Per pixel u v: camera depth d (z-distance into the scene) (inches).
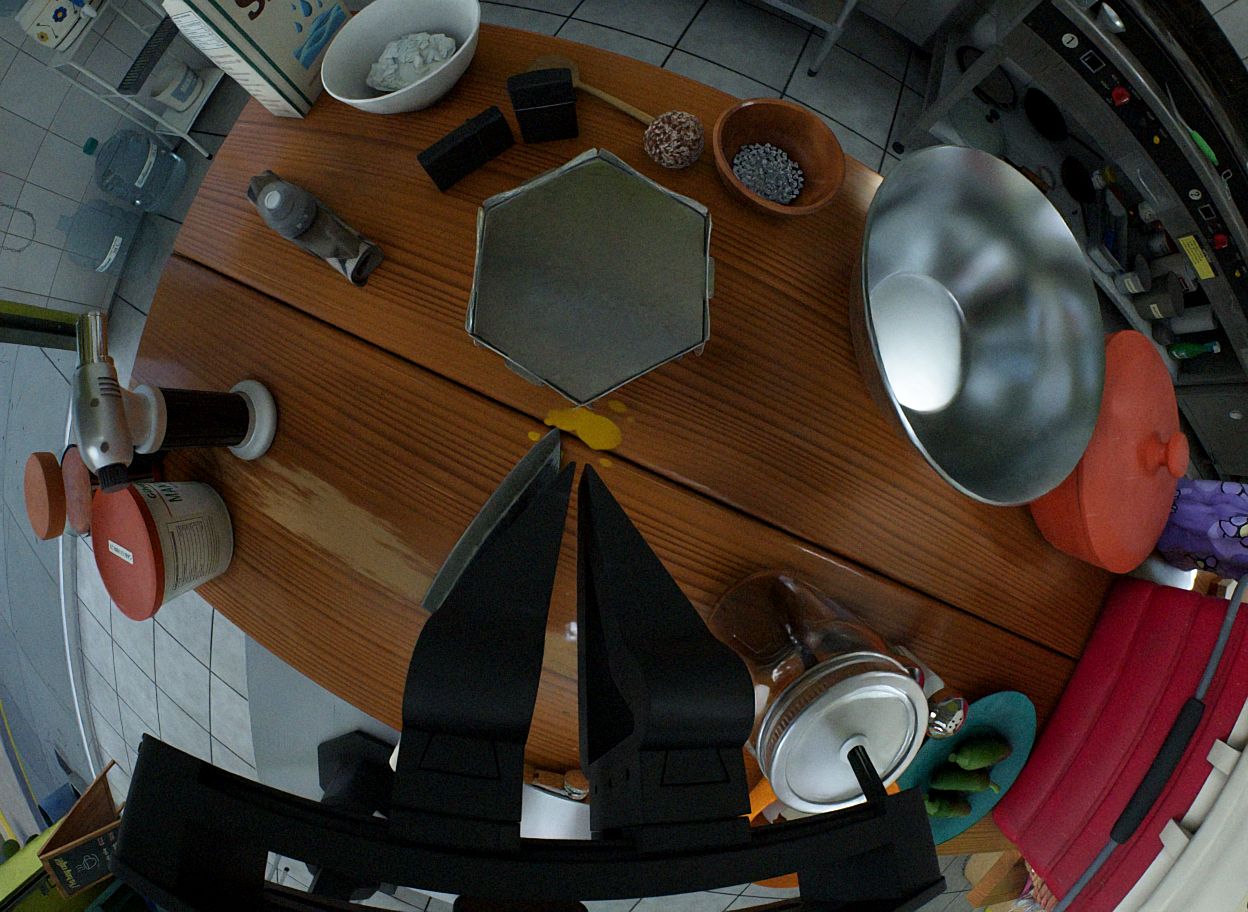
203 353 10.25
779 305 10.81
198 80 34.60
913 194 8.52
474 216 10.42
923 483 11.20
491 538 10.70
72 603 45.98
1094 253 39.86
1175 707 6.64
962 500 11.28
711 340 10.80
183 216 43.94
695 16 45.44
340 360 10.49
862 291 7.17
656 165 10.51
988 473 8.84
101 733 47.58
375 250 9.60
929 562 11.34
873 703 5.71
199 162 43.44
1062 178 40.16
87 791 35.51
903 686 5.64
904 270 10.68
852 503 11.15
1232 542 7.37
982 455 9.46
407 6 8.35
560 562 10.96
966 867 54.19
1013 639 11.69
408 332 10.53
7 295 22.12
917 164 7.37
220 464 10.47
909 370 10.90
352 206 10.25
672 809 2.28
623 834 2.43
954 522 11.31
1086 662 11.37
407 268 10.43
